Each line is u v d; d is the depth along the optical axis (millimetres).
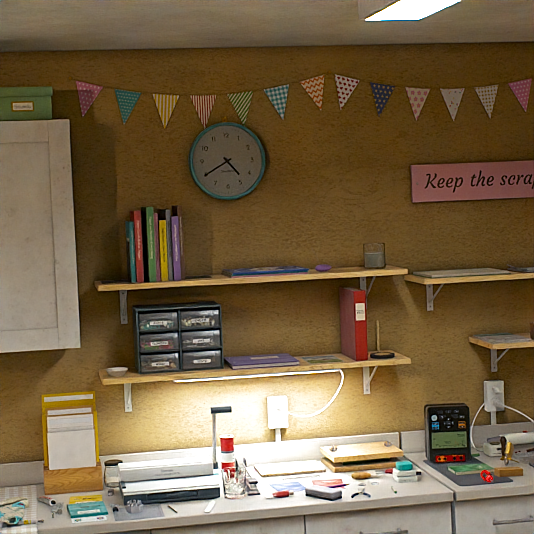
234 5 3447
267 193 4513
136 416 4466
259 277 4270
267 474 4334
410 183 4613
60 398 4310
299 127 4522
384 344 4628
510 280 4709
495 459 4469
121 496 4150
